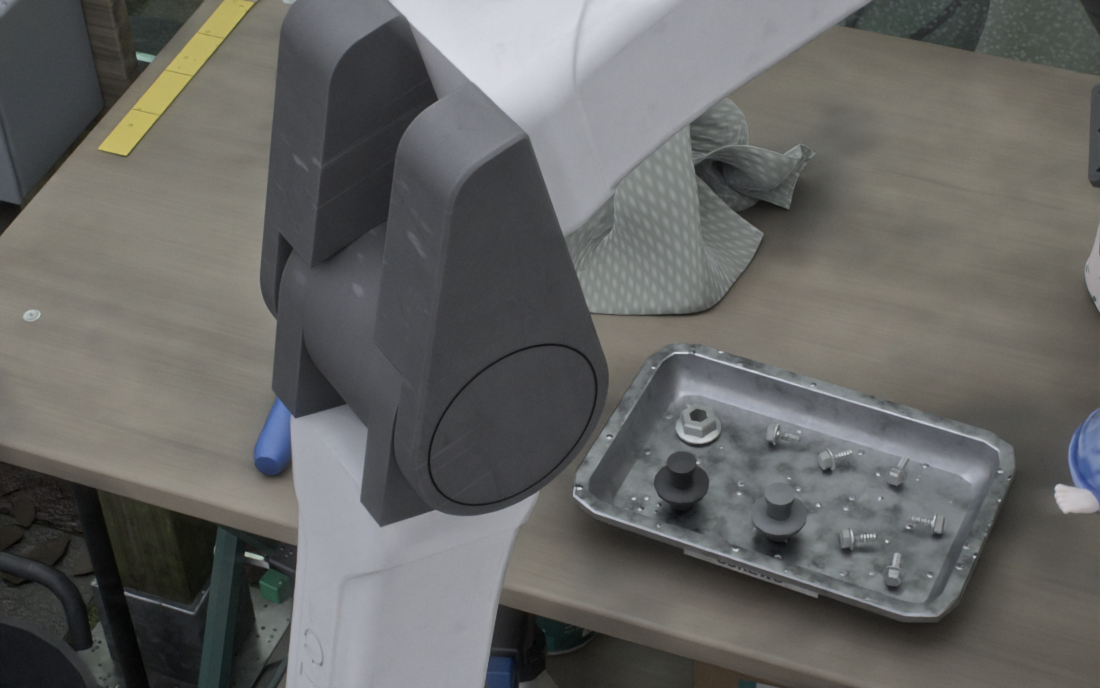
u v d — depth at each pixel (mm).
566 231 577
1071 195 1267
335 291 602
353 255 602
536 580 1069
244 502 1112
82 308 1222
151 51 2384
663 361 1147
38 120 1415
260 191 1292
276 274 622
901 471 1098
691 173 1192
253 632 2017
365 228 604
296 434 644
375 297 592
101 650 2007
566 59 550
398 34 570
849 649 1032
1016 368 1165
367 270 598
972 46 1775
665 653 1613
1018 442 1126
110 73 1469
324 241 598
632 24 558
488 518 629
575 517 1098
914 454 1116
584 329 584
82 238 1266
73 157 1320
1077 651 1027
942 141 1306
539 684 1379
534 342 576
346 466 622
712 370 1149
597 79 558
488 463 594
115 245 1260
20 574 1673
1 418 1161
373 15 569
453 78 563
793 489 1064
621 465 1115
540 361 582
